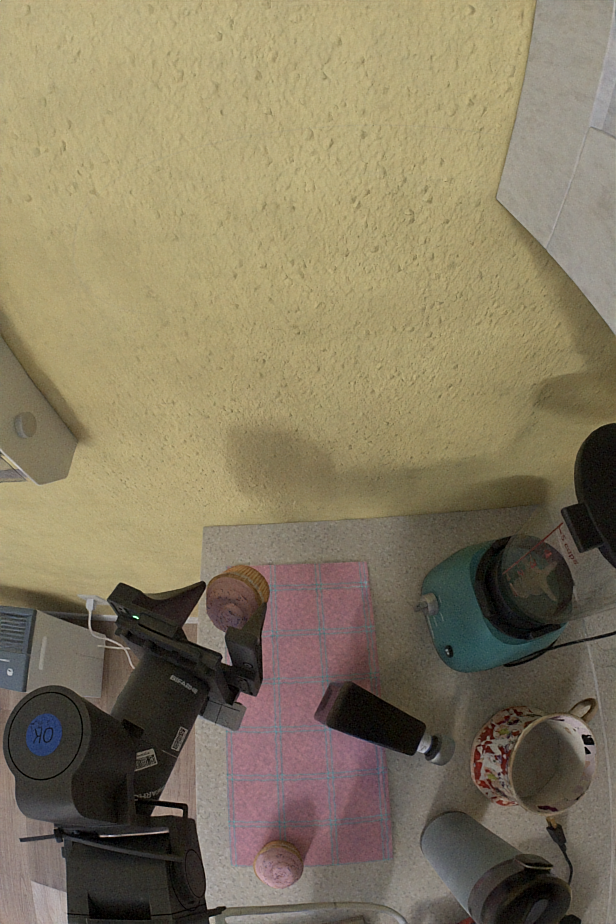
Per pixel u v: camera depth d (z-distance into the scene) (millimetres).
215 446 436
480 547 447
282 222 226
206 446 435
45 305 258
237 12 116
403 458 477
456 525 611
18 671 835
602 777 379
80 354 305
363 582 565
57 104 141
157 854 144
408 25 122
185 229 224
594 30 74
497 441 453
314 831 383
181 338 303
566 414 409
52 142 160
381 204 216
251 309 284
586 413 408
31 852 860
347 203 216
